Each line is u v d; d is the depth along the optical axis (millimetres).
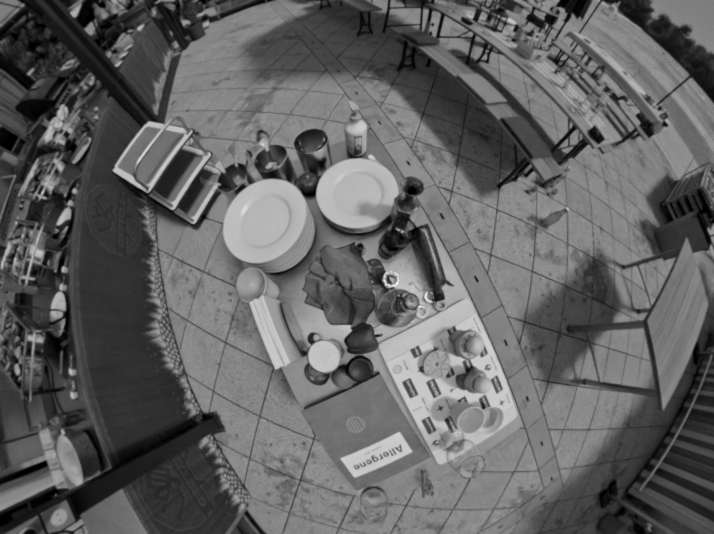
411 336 649
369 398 593
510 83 2190
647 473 996
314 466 1260
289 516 1126
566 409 1362
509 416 594
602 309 1562
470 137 1883
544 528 1048
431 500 1203
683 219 1339
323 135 693
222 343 1430
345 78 2034
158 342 1194
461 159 1815
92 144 832
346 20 2477
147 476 569
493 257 1627
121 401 685
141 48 1433
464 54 2296
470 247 1637
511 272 1607
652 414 1276
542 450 1283
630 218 1827
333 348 534
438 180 1753
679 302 773
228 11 2903
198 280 1521
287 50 2217
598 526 950
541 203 1762
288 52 2197
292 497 1179
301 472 1241
